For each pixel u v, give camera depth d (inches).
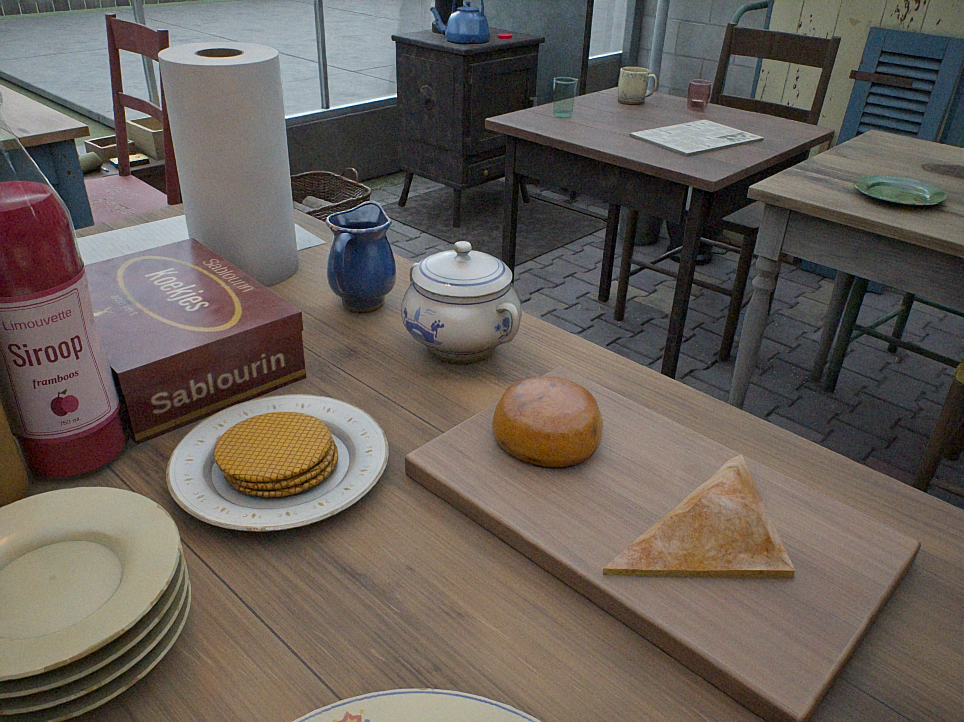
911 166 72.89
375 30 307.88
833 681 16.84
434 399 26.03
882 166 72.71
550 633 18.04
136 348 23.32
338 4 367.79
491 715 13.73
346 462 22.73
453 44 122.40
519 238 131.55
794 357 101.01
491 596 18.93
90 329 20.93
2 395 20.65
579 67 136.82
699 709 16.48
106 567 17.07
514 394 22.43
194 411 24.41
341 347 28.73
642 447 22.97
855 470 23.48
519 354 28.68
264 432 22.61
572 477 21.71
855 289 87.27
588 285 117.32
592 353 28.89
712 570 18.59
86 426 21.35
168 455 23.13
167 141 87.93
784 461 23.75
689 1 187.10
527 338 29.70
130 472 22.43
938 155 76.26
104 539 17.61
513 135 82.68
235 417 23.93
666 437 23.42
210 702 16.29
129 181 97.47
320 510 20.47
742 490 19.40
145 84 219.53
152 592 15.89
